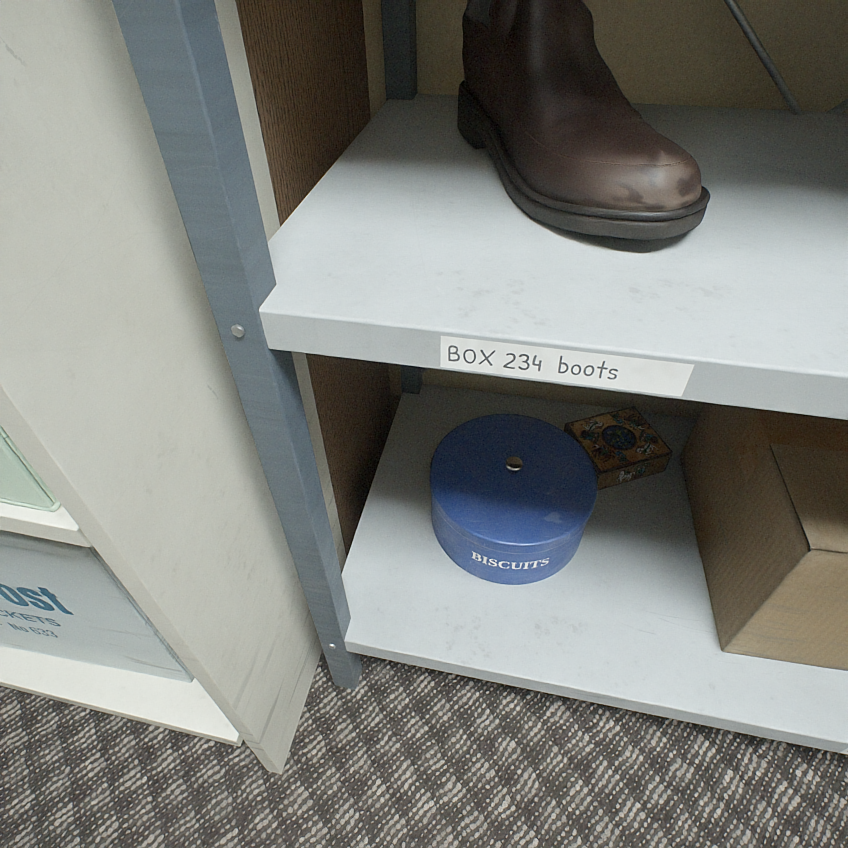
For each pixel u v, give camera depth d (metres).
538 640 0.596
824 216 0.378
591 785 0.618
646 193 0.321
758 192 0.408
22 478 0.299
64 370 0.253
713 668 0.572
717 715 0.540
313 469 0.431
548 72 0.372
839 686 0.556
